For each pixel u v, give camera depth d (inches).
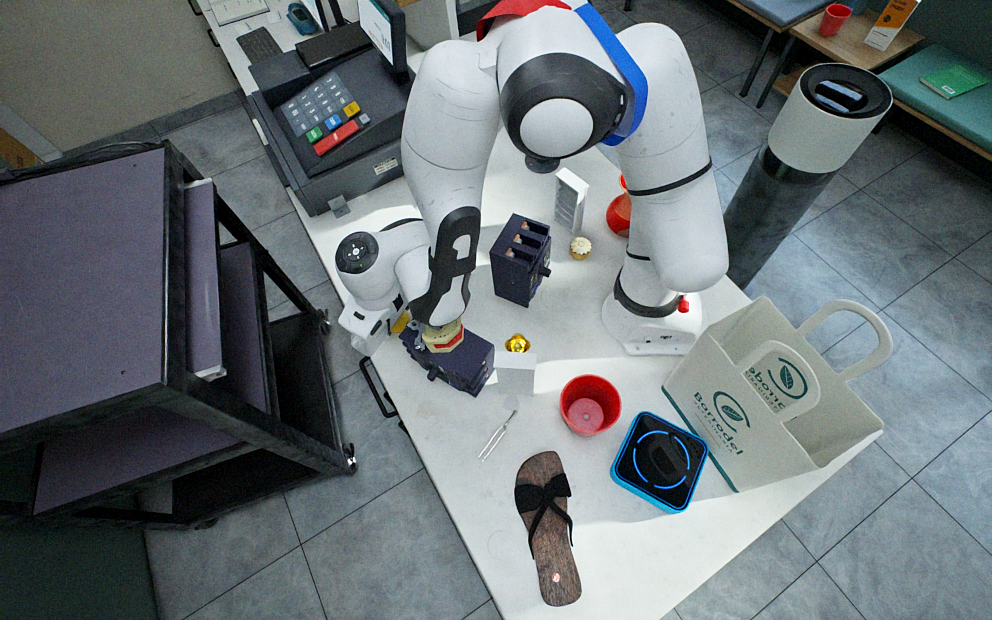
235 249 56.17
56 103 92.81
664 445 32.19
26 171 41.84
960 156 92.02
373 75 44.62
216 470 61.73
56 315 34.82
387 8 36.65
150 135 105.17
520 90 15.82
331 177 42.64
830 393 25.93
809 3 91.15
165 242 37.62
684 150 20.43
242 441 44.83
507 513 31.89
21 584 45.15
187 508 59.54
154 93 99.97
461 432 34.72
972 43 83.39
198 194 45.11
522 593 29.54
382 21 38.16
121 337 33.74
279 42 72.05
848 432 26.02
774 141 54.74
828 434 27.54
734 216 66.12
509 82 16.32
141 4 88.51
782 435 24.12
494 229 43.80
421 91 18.67
